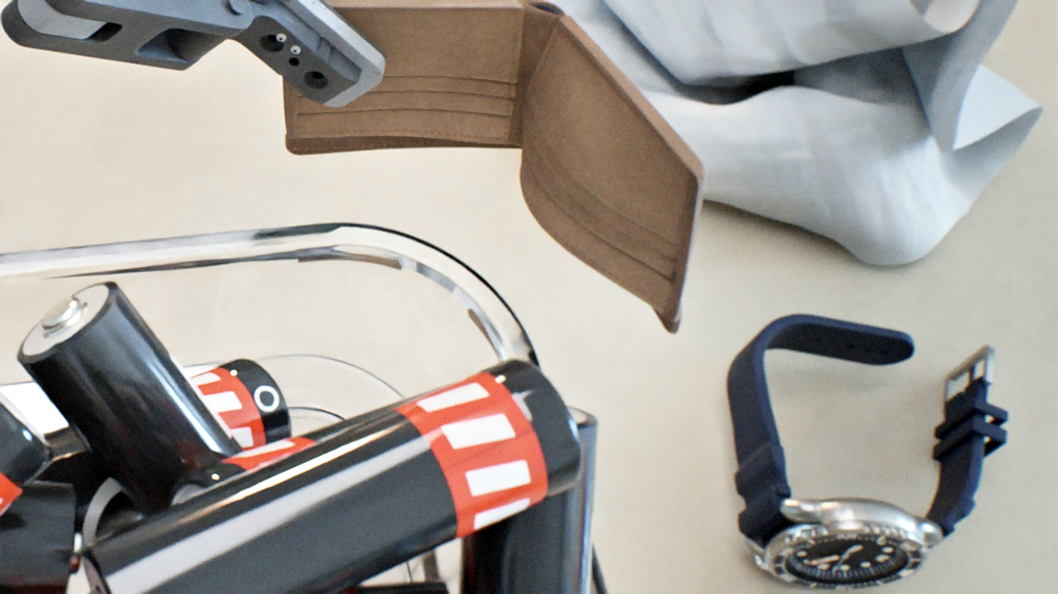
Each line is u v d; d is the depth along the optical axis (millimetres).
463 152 560
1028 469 503
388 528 154
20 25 379
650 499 493
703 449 502
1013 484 500
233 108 566
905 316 531
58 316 178
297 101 456
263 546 151
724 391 514
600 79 404
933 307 533
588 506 175
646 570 481
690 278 536
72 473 188
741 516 472
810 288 535
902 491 497
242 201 546
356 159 557
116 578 149
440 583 162
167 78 572
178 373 181
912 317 531
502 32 429
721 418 508
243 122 563
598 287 533
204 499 155
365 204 547
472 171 556
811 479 498
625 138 397
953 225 551
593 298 530
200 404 182
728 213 550
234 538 151
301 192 548
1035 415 513
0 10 586
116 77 572
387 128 462
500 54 435
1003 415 487
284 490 154
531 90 432
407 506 154
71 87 569
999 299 536
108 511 190
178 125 562
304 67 426
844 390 515
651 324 526
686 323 526
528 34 428
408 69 445
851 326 498
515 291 531
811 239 546
